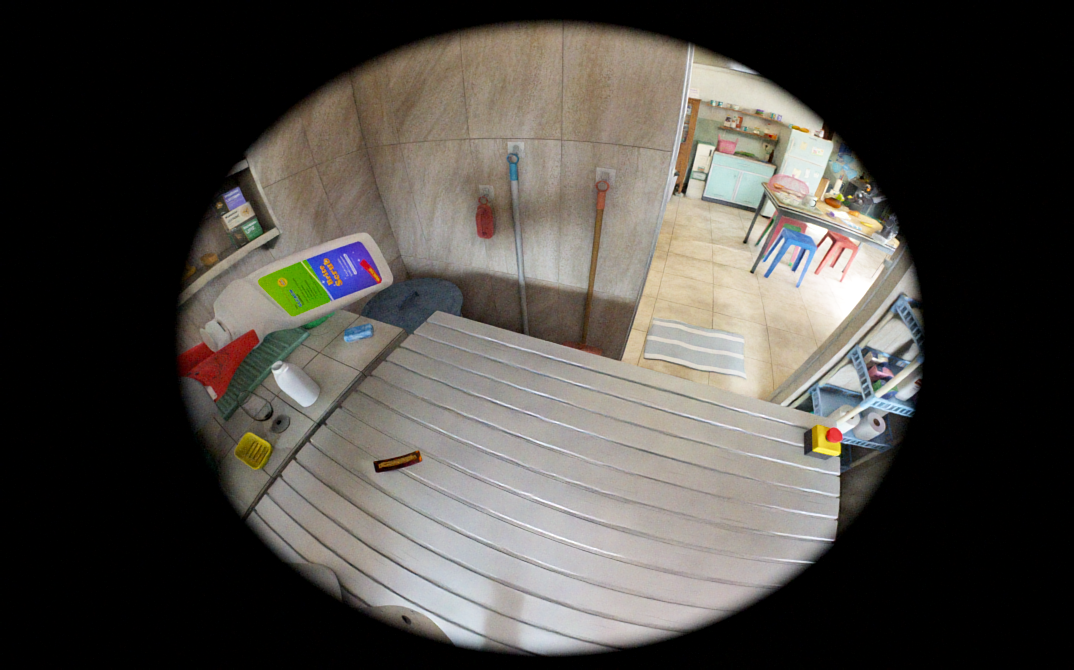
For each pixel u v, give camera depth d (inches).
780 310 80.50
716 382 62.48
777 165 115.74
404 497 20.27
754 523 18.06
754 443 23.12
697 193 146.26
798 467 21.30
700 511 19.34
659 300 82.81
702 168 134.97
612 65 21.63
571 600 15.07
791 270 97.73
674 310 79.77
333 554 16.11
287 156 27.49
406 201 44.61
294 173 29.75
